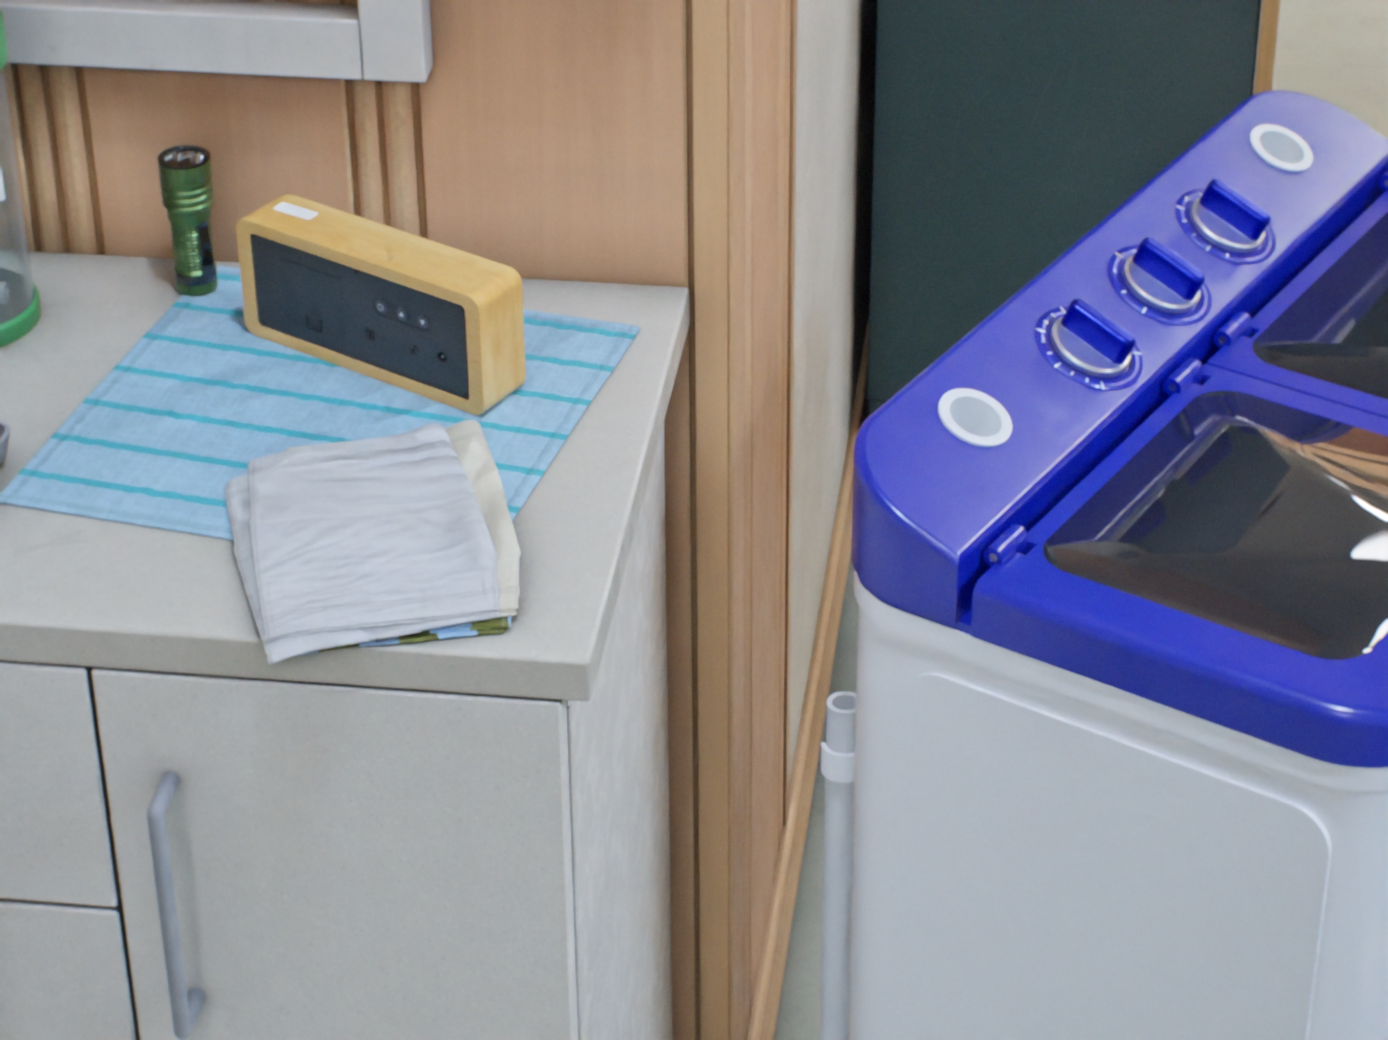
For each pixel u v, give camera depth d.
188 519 1.863
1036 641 1.959
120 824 1.849
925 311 3.291
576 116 2.038
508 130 2.050
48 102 2.085
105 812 1.848
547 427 1.944
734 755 2.300
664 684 2.222
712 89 2.012
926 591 1.990
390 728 1.786
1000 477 2.029
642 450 1.924
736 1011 2.446
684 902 2.372
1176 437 2.107
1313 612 1.938
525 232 2.088
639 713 2.094
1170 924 2.008
